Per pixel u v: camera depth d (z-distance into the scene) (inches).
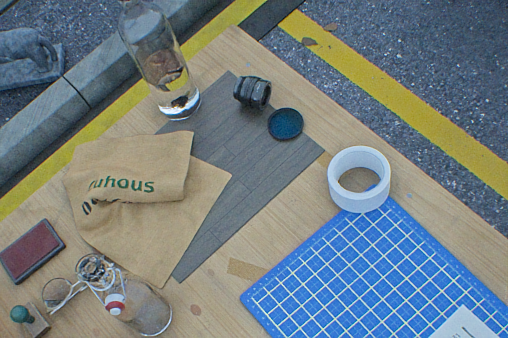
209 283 40.24
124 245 41.56
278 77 45.08
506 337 35.77
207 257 40.85
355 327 37.47
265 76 45.30
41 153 85.86
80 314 40.97
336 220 40.15
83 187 43.06
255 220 41.29
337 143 42.33
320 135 42.78
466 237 38.47
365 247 39.17
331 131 42.75
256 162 42.78
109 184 41.35
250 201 41.79
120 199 41.83
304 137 42.86
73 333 40.57
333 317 37.91
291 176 41.95
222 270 40.41
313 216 40.70
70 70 86.12
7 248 43.18
